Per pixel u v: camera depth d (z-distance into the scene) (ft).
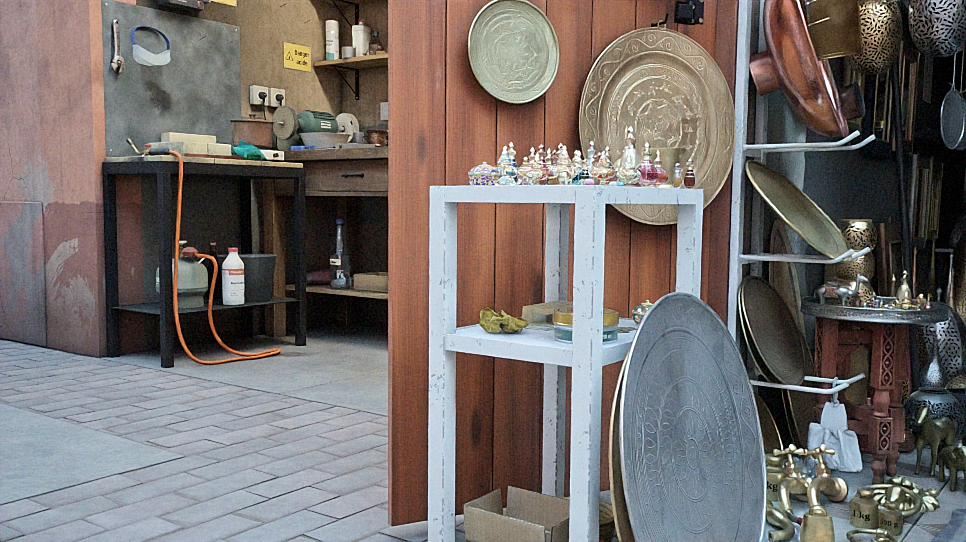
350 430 8.176
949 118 9.077
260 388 9.950
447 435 4.633
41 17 12.147
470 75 5.562
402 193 5.414
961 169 14.084
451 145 5.539
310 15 14.384
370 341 13.346
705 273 6.551
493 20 5.515
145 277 12.279
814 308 6.655
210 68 12.924
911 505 6.183
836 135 6.324
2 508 6.086
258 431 8.124
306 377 10.588
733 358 5.142
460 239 5.616
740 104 6.478
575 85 5.918
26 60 12.453
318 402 9.328
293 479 6.723
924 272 12.293
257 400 9.375
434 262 4.574
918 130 10.999
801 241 7.948
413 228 5.464
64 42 11.847
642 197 4.371
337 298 14.947
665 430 4.414
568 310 4.456
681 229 4.938
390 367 5.491
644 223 6.264
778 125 7.296
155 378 10.497
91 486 6.552
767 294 6.906
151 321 12.391
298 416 8.681
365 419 8.594
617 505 4.072
